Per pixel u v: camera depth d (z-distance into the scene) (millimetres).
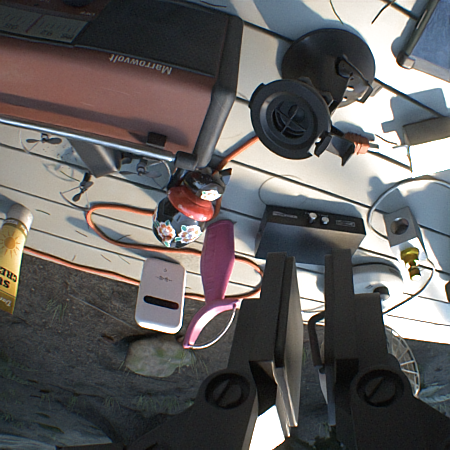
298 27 311
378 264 575
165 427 78
